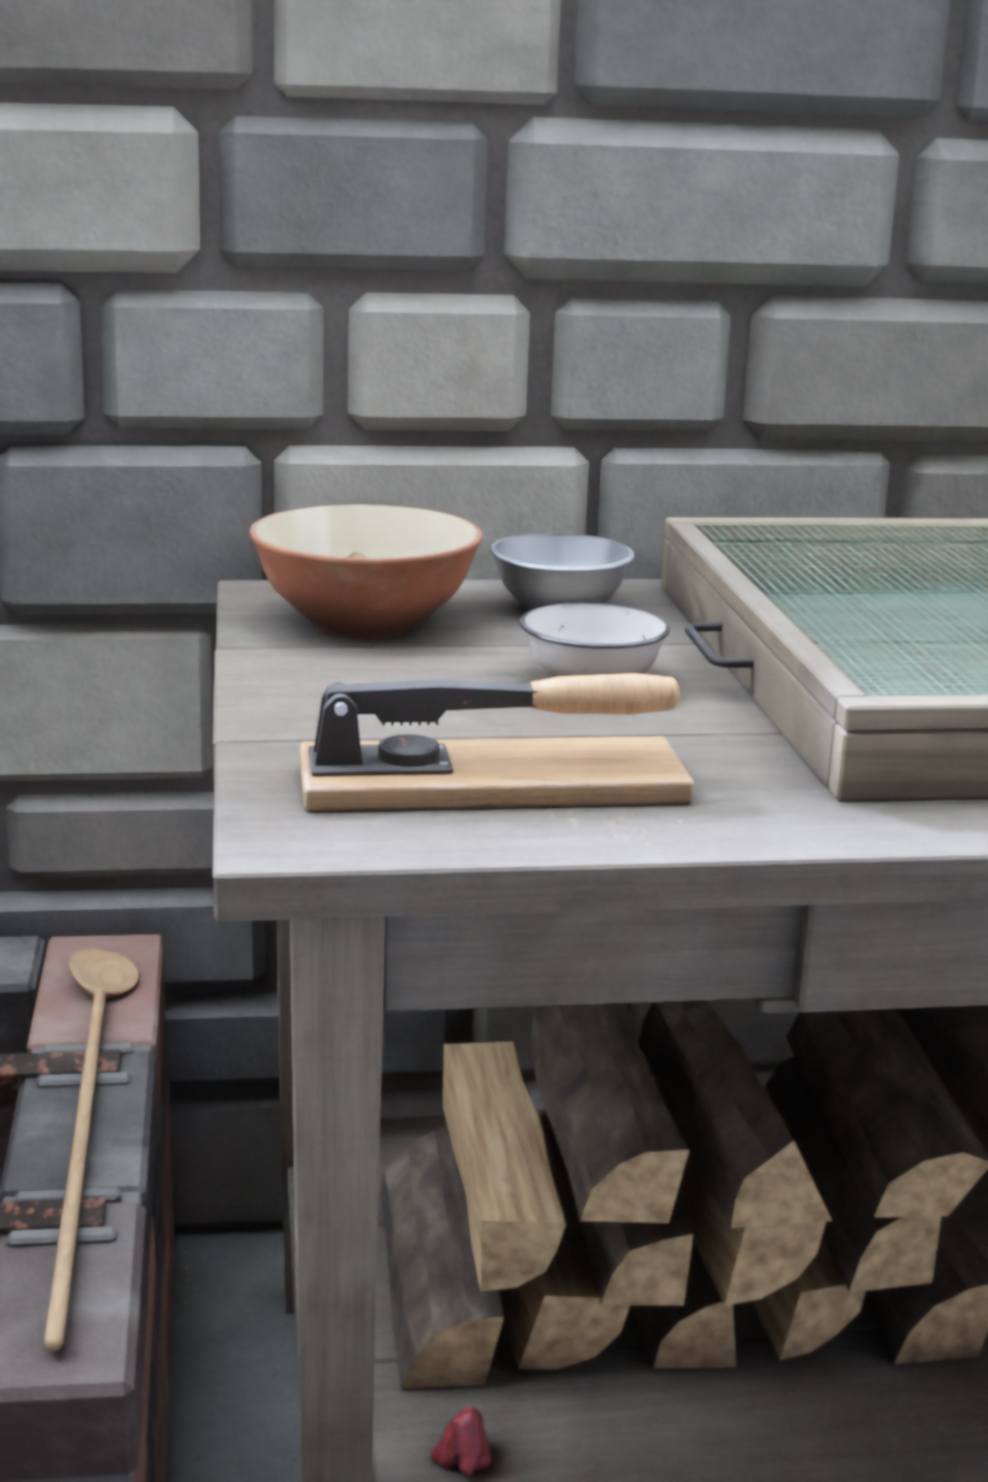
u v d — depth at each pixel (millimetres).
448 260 1703
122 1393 1226
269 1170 2012
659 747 1289
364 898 1124
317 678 1467
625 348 1750
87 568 1744
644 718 1402
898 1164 1485
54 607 1757
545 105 1676
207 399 1713
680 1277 1487
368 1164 1249
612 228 1701
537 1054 1699
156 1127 1646
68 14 1582
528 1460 1435
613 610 1515
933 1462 1445
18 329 1660
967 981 1258
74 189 1624
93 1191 1428
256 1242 2024
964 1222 1757
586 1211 1464
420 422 1752
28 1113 1539
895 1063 1604
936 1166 1471
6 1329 1275
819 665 1312
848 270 1750
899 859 1166
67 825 1840
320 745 1218
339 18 1617
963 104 1721
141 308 1677
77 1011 1709
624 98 1676
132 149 1619
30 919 1865
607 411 1768
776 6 1656
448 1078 1705
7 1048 1770
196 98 1634
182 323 1686
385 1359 1544
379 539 1676
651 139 1684
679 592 1687
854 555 1754
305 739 1334
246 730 1347
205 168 1655
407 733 1353
